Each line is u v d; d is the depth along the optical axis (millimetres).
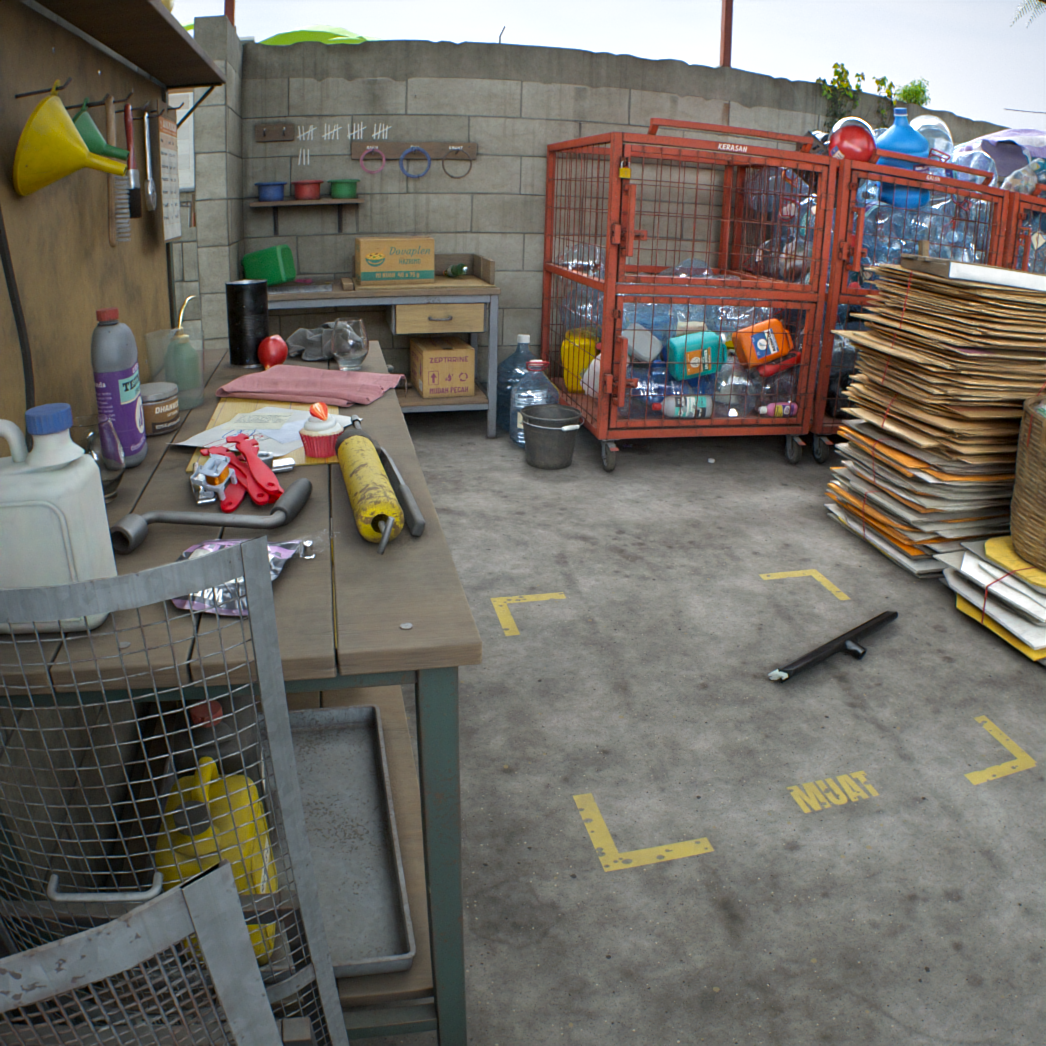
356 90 3830
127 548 911
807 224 3715
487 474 3602
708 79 4185
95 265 1288
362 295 3682
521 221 4302
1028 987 1165
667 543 2964
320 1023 759
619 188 3183
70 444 694
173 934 265
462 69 3904
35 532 674
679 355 3539
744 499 3413
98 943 241
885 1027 1133
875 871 1476
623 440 4146
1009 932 1290
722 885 1463
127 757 1449
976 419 2601
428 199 4145
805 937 1332
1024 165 3798
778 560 2851
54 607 476
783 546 2967
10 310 909
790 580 2704
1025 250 3630
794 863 1510
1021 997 1148
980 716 1955
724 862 1520
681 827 1617
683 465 3806
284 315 4216
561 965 1289
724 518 3206
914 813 1628
